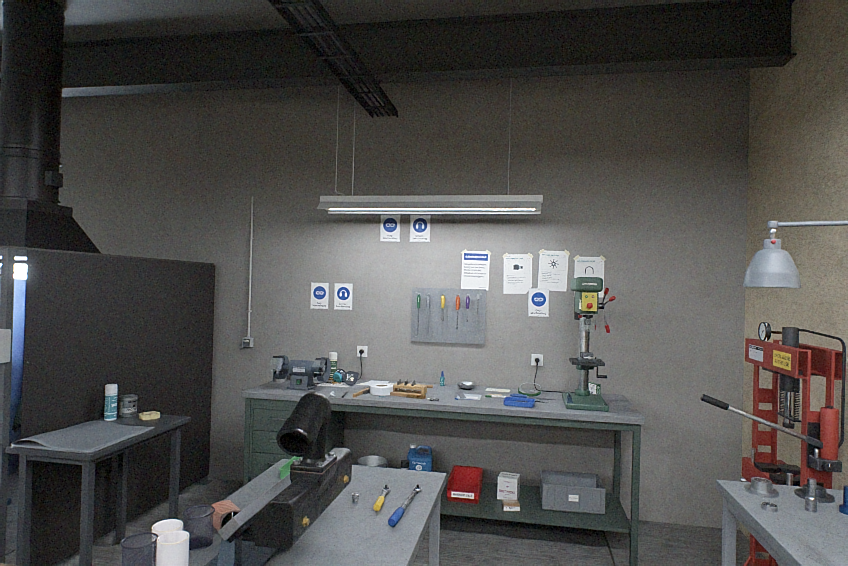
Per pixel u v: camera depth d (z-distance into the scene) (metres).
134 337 3.592
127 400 3.343
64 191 4.859
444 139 4.249
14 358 4.535
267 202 4.508
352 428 4.352
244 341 4.473
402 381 4.284
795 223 1.911
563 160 4.085
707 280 3.894
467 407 3.440
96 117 4.810
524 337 4.119
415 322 4.254
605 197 4.027
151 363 3.762
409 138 4.299
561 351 4.069
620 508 3.731
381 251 4.328
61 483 3.050
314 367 3.859
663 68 3.426
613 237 4.013
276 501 1.387
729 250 3.870
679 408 3.916
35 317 2.862
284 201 4.481
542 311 4.096
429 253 4.258
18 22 3.366
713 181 3.895
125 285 3.499
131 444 2.886
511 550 3.446
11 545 3.339
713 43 3.340
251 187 4.536
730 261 3.868
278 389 3.826
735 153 3.872
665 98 3.961
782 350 2.445
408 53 3.684
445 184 4.243
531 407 3.452
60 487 3.044
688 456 3.901
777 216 3.381
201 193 4.617
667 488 3.924
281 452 3.685
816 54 2.966
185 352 4.137
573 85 4.078
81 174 4.830
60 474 3.042
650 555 3.429
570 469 4.046
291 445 1.512
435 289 4.229
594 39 3.467
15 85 3.362
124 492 3.406
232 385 4.543
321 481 1.551
